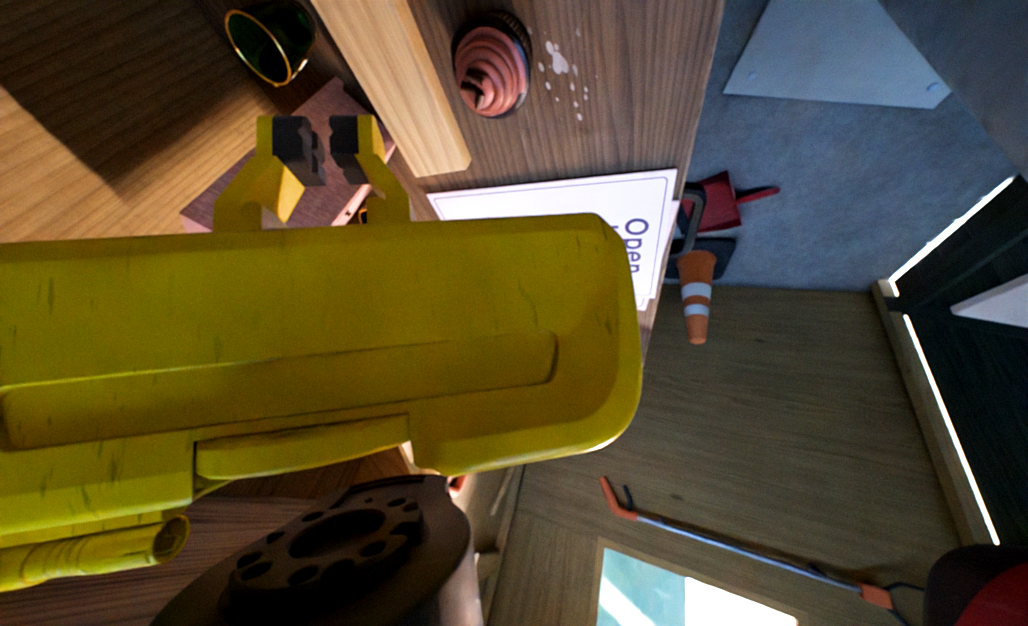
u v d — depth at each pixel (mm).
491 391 86
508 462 75
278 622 66
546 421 79
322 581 71
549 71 250
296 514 359
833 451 1102
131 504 73
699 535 1059
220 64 310
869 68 783
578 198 339
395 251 89
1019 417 817
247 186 96
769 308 1438
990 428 879
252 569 78
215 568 90
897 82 790
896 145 905
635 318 91
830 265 1295
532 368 91
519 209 377
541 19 224
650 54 223
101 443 74
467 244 92
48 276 78
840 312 1341
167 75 277
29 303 77
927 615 270
